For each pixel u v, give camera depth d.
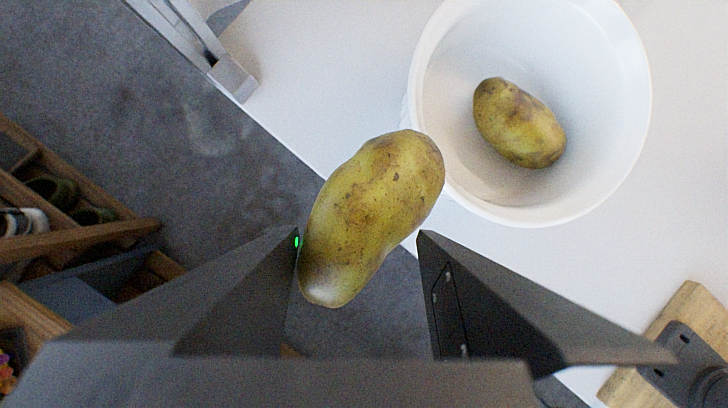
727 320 0.331
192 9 0.191
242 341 0.069
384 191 0.122
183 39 0.202
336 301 0.124
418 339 1.076
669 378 0.314
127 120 0.935
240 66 0.250
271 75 0.279
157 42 0.935
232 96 0.252
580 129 0.267
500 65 0.298
